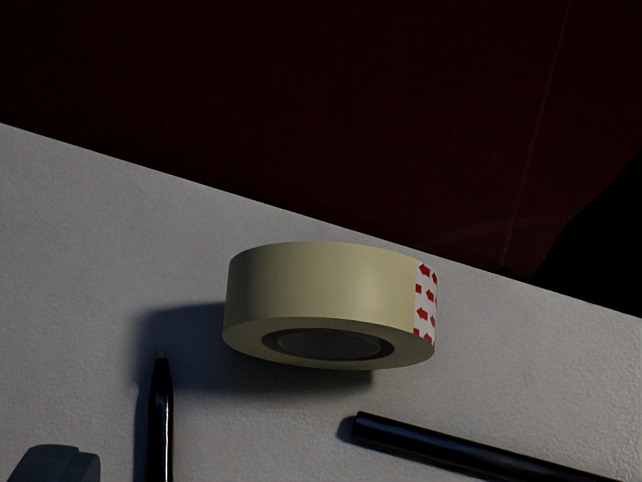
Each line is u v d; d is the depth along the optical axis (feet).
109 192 1.235
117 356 1.188
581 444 1.194
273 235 1.234
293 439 1.176
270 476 1.165
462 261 4.359
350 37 4.583
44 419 1.166
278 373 1.194
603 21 4.674
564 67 4.607
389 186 4.423
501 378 1.207
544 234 4.409
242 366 1.193
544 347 1.219
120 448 1.163
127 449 1.163
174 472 1.160
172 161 4.395
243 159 4.415
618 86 4.599
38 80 4.450
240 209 1.240
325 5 4.615
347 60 4.555
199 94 4.476
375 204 4.399
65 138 4.393
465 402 1.198
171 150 4.406
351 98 4.512
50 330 1.191
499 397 1.202
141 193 1.237
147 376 1.184
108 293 1.205
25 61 4.468
